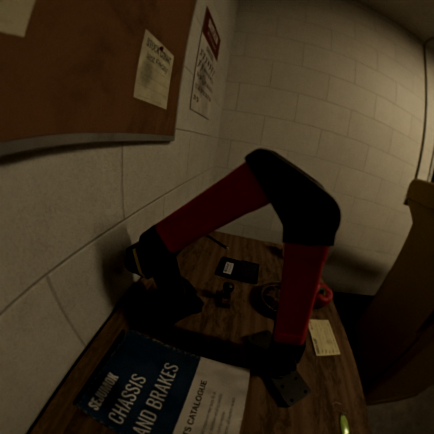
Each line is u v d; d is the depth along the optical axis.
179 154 0.608
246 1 0.780
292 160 1.183
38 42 0.074
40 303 0.169
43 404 0.111
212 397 0.241
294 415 0.223
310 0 0.667
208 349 0.373
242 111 1.127
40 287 0.172
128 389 0.223
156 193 0.502
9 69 0.061
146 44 0.241
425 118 0.765
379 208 1.153
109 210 0.315
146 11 0.193
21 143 0.112
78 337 0.243
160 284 0.336
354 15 0.620
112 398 0.196
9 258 0.124
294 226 0.187
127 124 0.281
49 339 0.175
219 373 0.289
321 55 0.863
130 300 0.390
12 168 0.118
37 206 0.163
